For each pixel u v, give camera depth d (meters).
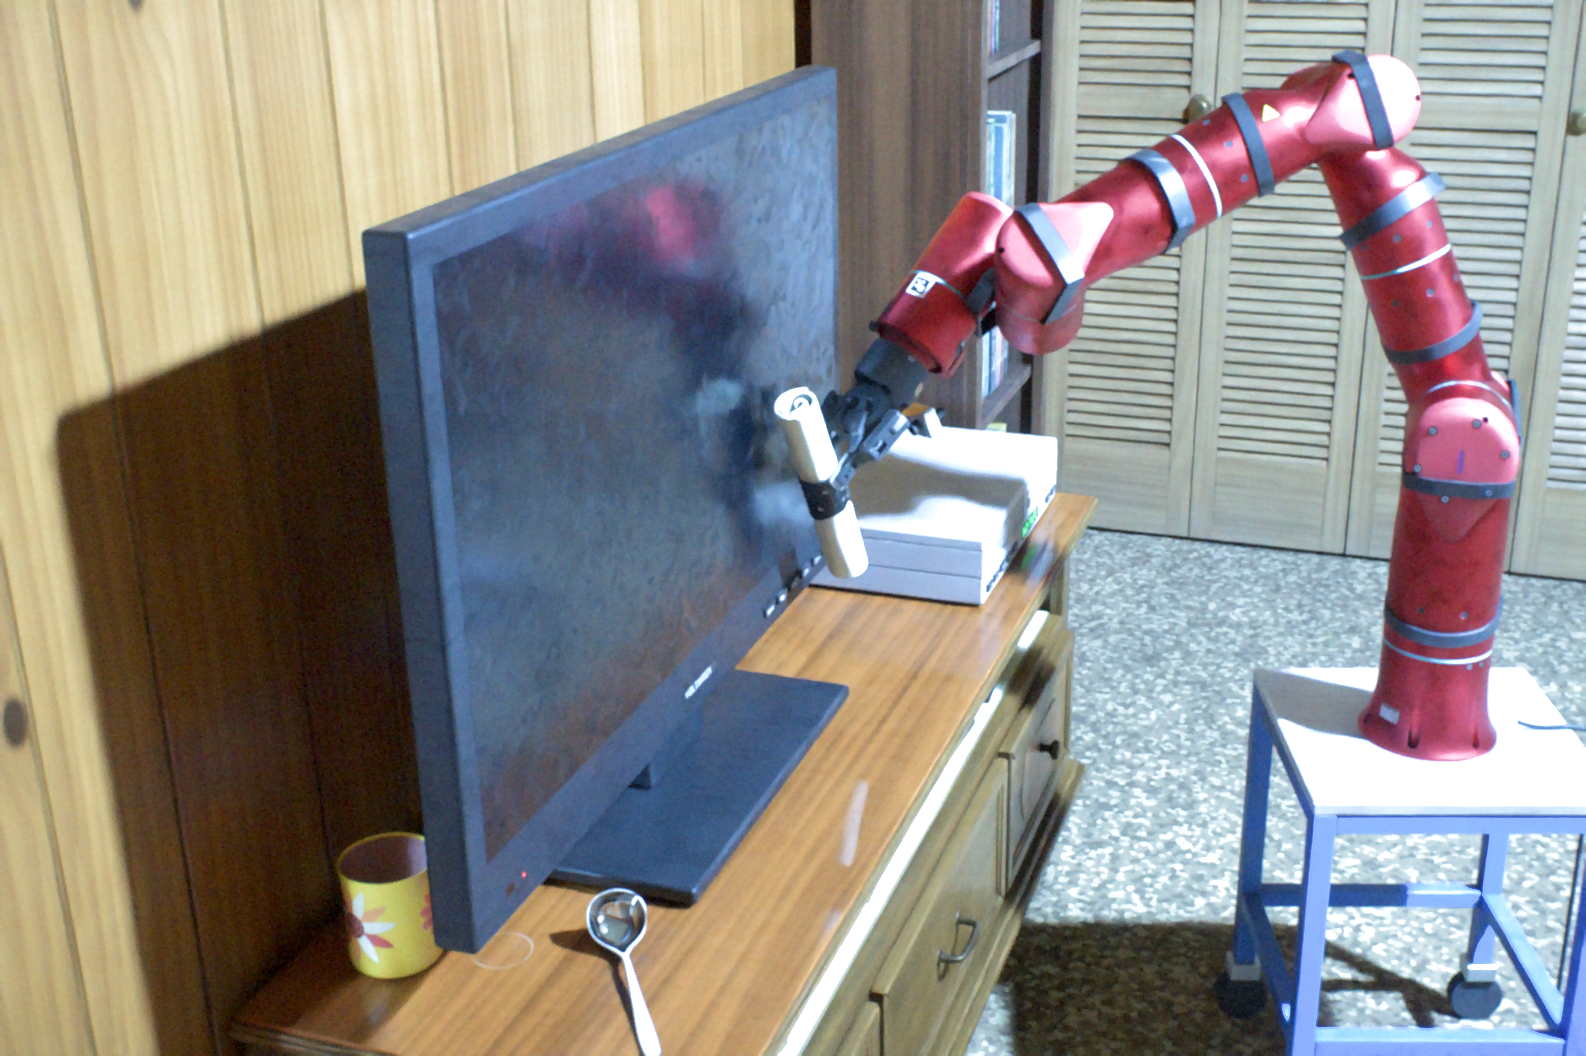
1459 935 2.698
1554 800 2.034
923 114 2.660
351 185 1.667
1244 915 2.431
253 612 1.595
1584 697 3.409
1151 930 2.723
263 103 1.533
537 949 1.659
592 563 1.627
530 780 1.556
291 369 1.610
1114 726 3.332
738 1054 1.513
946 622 2.315
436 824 1.464
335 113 1.632
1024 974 2.625
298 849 1.699
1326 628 3.715
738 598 1.985
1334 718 2.226
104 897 1.449
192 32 1.439
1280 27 3.719
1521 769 2.100
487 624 1.455
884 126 2.686
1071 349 4.116
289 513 1.630
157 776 1.495
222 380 1.520
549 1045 1.528
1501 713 2.231
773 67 2.634
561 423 1.540
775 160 1.951
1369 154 2.021
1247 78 3.782
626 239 1.623
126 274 1.397
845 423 2.046
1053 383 4.140
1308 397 3.966
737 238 1.872
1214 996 2.569
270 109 1.543
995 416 3.015
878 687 2.146
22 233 1.292
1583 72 3.557
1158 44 3.824
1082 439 4.173
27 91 1.282
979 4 2.579
